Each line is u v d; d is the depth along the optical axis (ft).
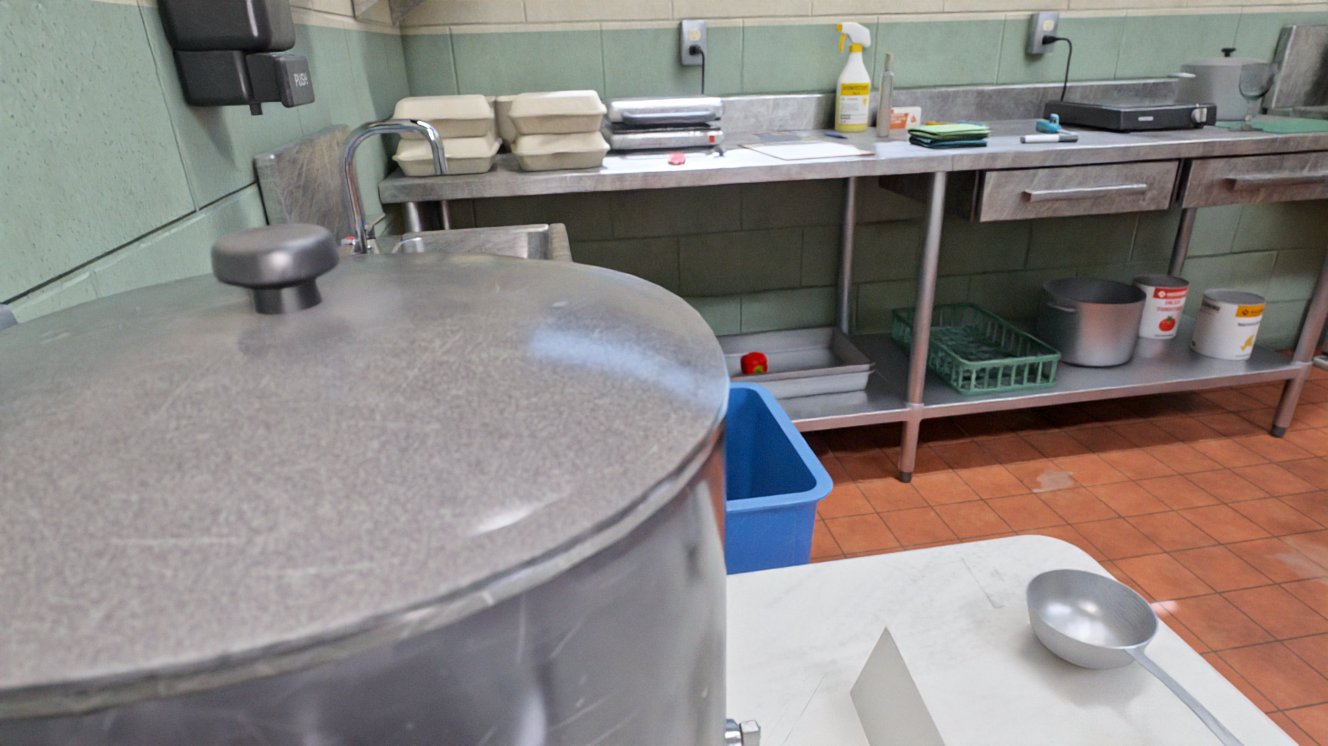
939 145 5.972
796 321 8.398
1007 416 8.238
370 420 0.705
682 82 7.206
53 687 0.493
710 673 0.923
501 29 6.767
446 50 6.757
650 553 0.713
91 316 0.987
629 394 0.809
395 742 0.587
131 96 2.110
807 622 1.941
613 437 0.737
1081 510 6.578
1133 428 7.913
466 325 0.898
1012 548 2.198
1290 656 4.989
